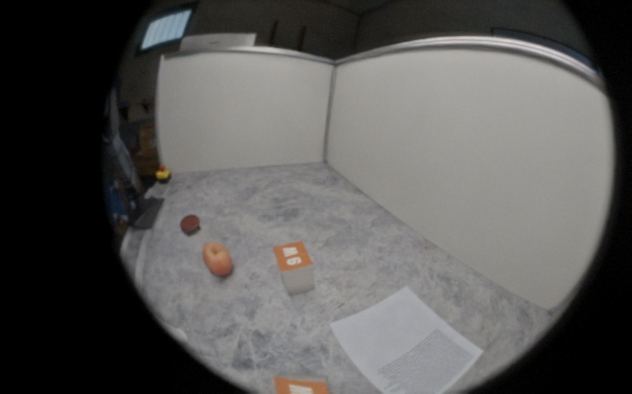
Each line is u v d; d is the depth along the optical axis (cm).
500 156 29.1
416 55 45.9
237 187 56.5
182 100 41.8
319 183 75.8
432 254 40.4
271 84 70.6
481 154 33.4
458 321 17.4
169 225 22.0
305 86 82.1
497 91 27.7
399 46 48.7
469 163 36.3
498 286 23.1
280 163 87.8
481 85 31.0
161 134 36.5
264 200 53.9
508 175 27.3
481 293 23.2
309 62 78.1
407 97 51.4
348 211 58.5
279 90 74.4
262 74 65.8
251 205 48.9
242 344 7.8
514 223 24.6
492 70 27.4
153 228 15.5
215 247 21.6
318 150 100.6
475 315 17.3
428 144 46.7
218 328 8.0
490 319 14.0
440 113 42.4
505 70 24.4
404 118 53.3
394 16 124.3
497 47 23.9
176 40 49.5
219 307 12.9
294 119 85.0
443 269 34.3
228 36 60.4
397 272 34.2
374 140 66.3
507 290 20.2
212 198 44.2
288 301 22.0
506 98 26.0
